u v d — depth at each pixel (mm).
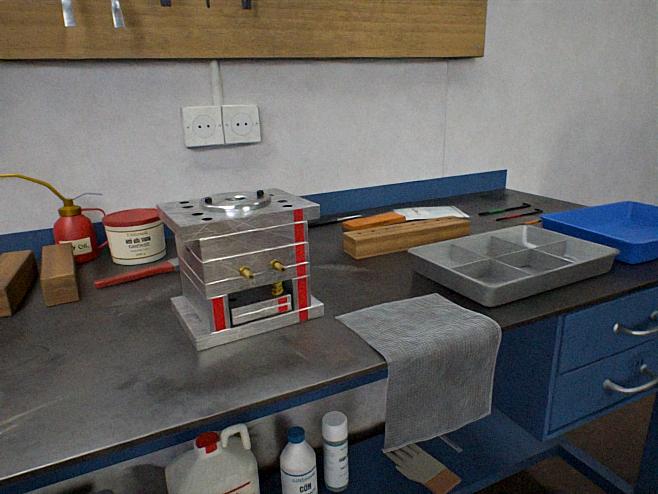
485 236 944
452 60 1327
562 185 1658
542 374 853
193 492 996
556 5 1431
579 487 1452
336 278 851
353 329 667
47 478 1076
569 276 780
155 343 649
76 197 964
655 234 1022
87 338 669
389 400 609
